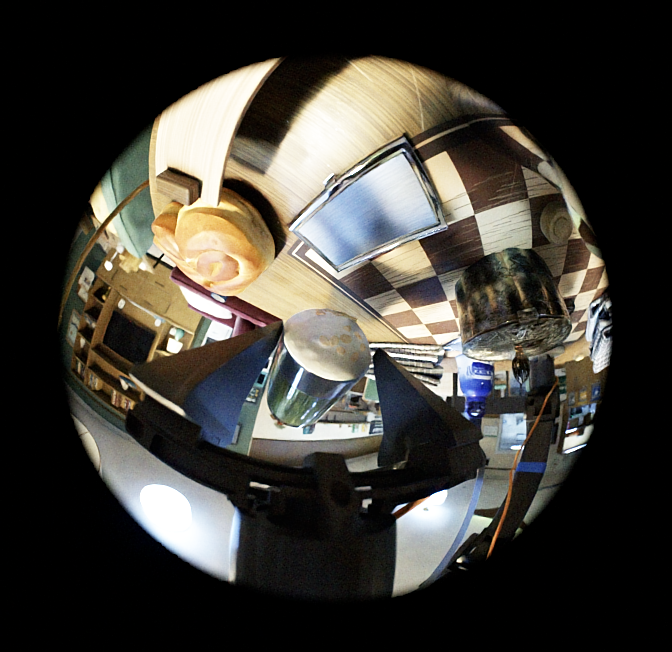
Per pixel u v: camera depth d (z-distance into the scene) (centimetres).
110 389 71.5
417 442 5.7
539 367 13.7
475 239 7.5
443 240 8.7
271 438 240.8
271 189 8.0
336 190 7.0
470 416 20.8
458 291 11.2
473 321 8.7
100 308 70.2
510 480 6.3
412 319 19.6
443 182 5.3
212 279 11.6
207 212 6.6
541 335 5.1
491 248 7.4
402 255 11.1
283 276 17.6
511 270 6.3
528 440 8.9
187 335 183.1
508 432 329.8
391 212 7.4
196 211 6.4
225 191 6.9
